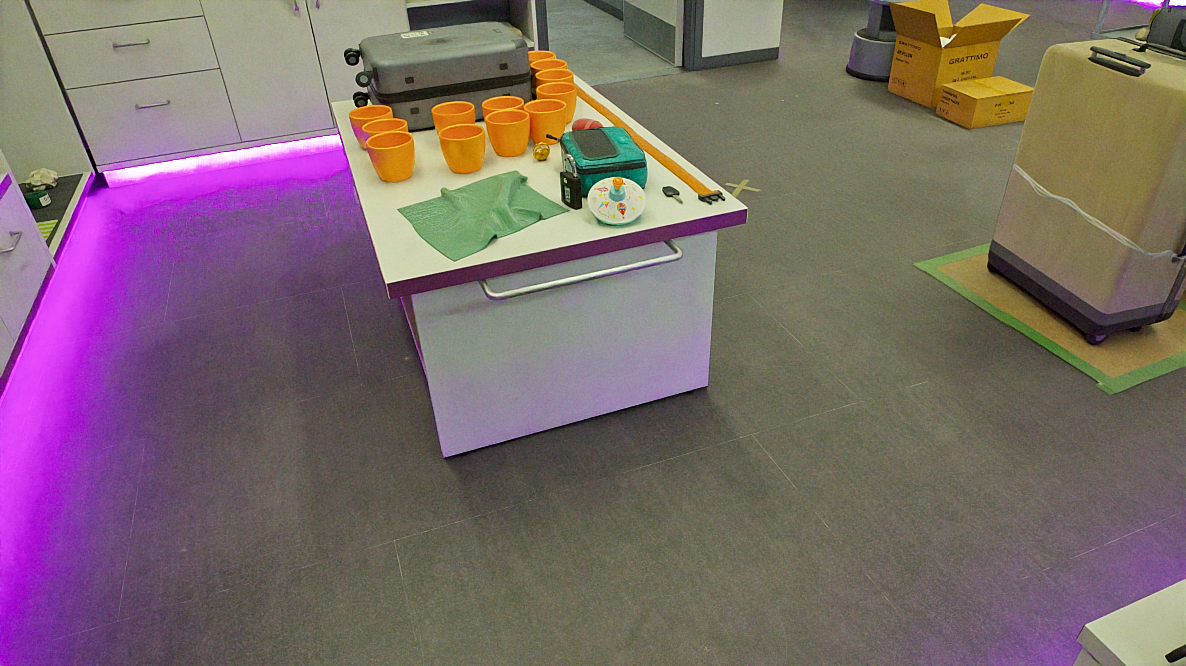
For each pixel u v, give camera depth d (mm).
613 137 1948
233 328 2480
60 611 1600
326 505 1827
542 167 2037
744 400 2091
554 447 1965
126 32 3148
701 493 1817
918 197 3096
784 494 1804
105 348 2412
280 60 3412
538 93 2255
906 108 3976
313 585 1637
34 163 3232
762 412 2047
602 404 2026
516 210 1810
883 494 1792
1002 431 1951
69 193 3120
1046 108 2220
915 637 1483
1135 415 1980
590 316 1859
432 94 2248
